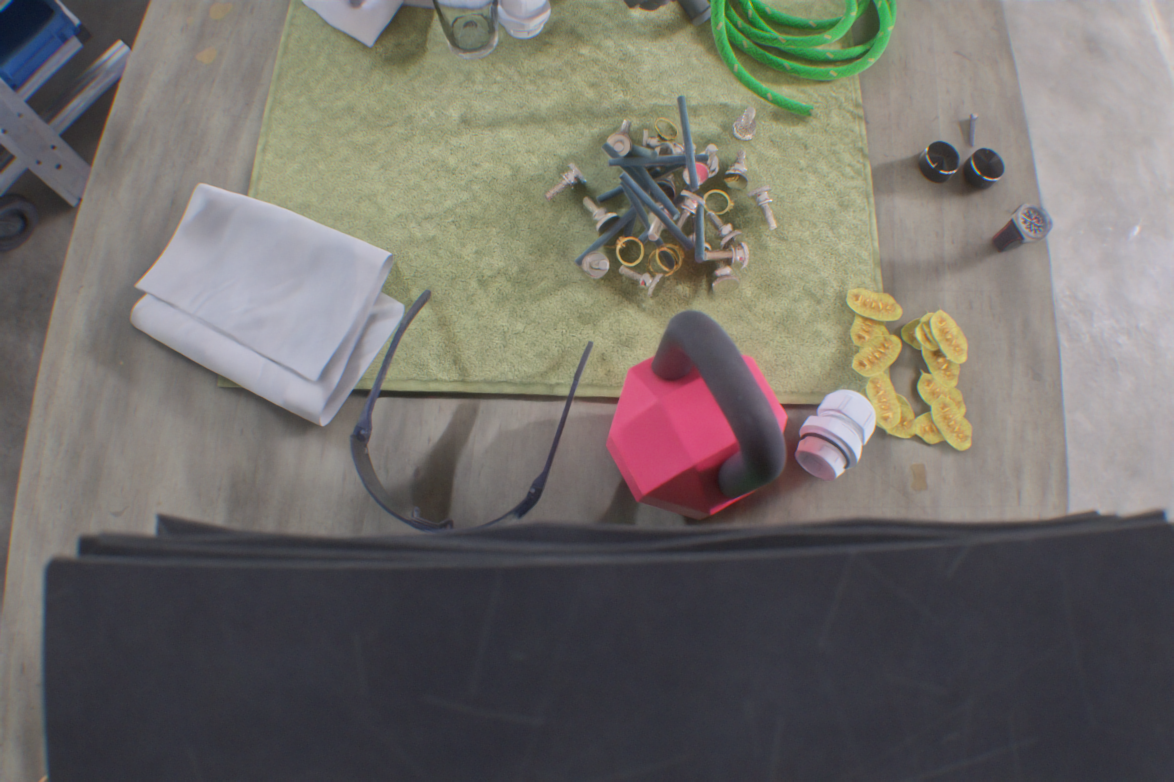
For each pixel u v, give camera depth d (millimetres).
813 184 581
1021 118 606
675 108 594
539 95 595
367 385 539
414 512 507
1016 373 552
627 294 557
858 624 233
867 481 532
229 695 225
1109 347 1363
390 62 602
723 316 555
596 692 228
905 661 231
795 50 601
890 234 576
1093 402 1337
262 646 229
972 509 528
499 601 234
